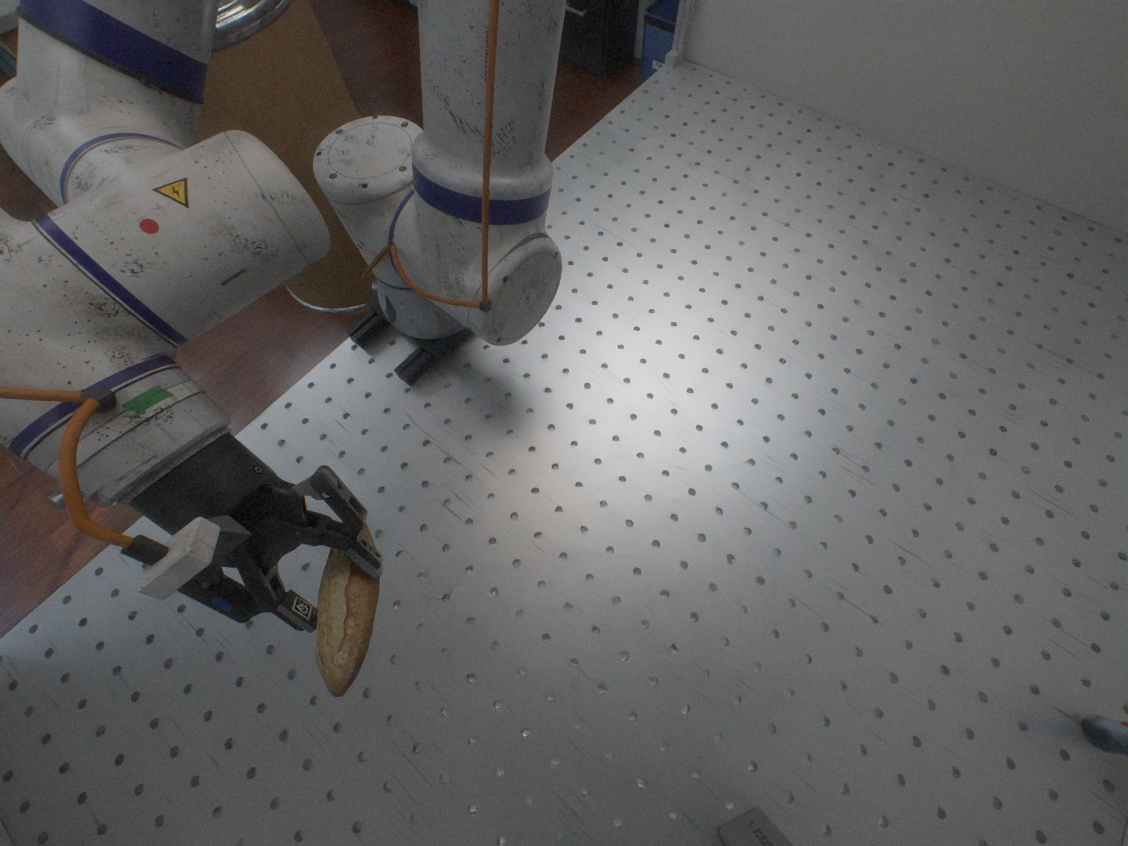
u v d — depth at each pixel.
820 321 0.818
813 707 0.575
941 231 0.899
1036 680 0.581
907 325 0.810
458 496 0.701
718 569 0.647
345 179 0.538
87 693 0.602
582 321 0.831
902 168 0.976
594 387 0.774
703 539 0.676
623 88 2.295
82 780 0.563
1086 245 0.878
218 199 0.292
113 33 0.299
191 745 0.575
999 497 0.679
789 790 0.541
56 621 0.641
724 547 0.659
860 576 0.638
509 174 0.447
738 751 0.558
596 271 0.880
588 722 0.575
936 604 0.621
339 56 2.480
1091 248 0.871
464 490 0.705
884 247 0.886
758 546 0.658
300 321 1.740
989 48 0.817
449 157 0.435
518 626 0.623
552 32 0.381
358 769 0.560
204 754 0.571
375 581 0.391
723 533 0.667
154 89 0.316
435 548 0.669
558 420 0.750
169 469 0.291
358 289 1.676
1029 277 0.847
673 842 0.524
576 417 0.751
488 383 0.783
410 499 0.701
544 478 0.709
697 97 1.096
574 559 0.657
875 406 0.746
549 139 2.146
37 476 1.503
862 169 0.978
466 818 0.538
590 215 0.942
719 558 0.653
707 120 1.059
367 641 0.372
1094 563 0.637
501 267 0.496
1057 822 0.523
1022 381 0.758
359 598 0.373
